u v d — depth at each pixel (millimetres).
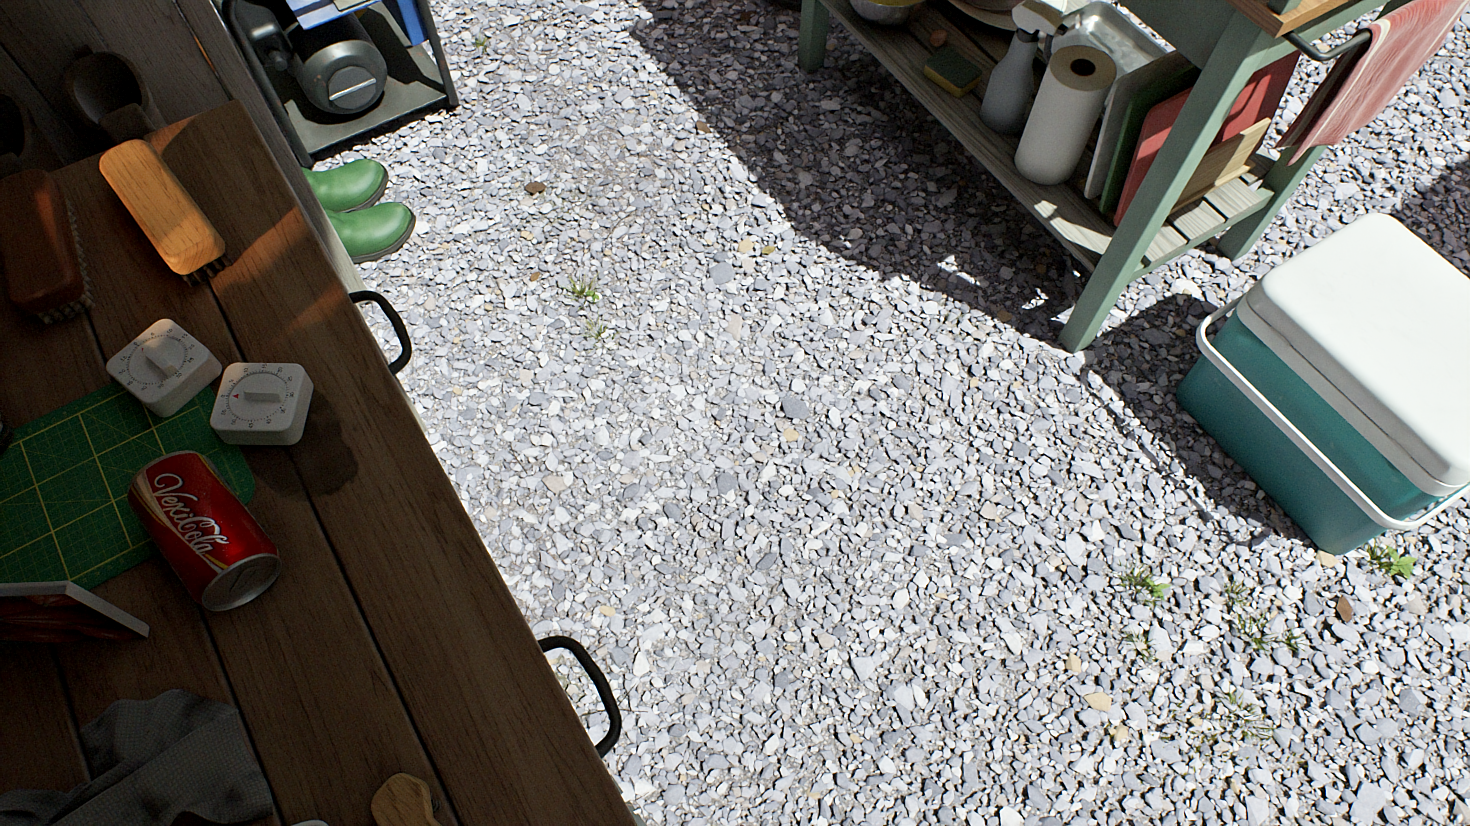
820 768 1550
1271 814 1506
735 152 2151
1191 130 1390
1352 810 1505
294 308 918
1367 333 1483
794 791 1527
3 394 878
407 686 751
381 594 786
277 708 744
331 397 872
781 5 2357
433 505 822
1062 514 1750
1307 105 1388
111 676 757
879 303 1963
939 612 1668
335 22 2020
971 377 1885
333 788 717
